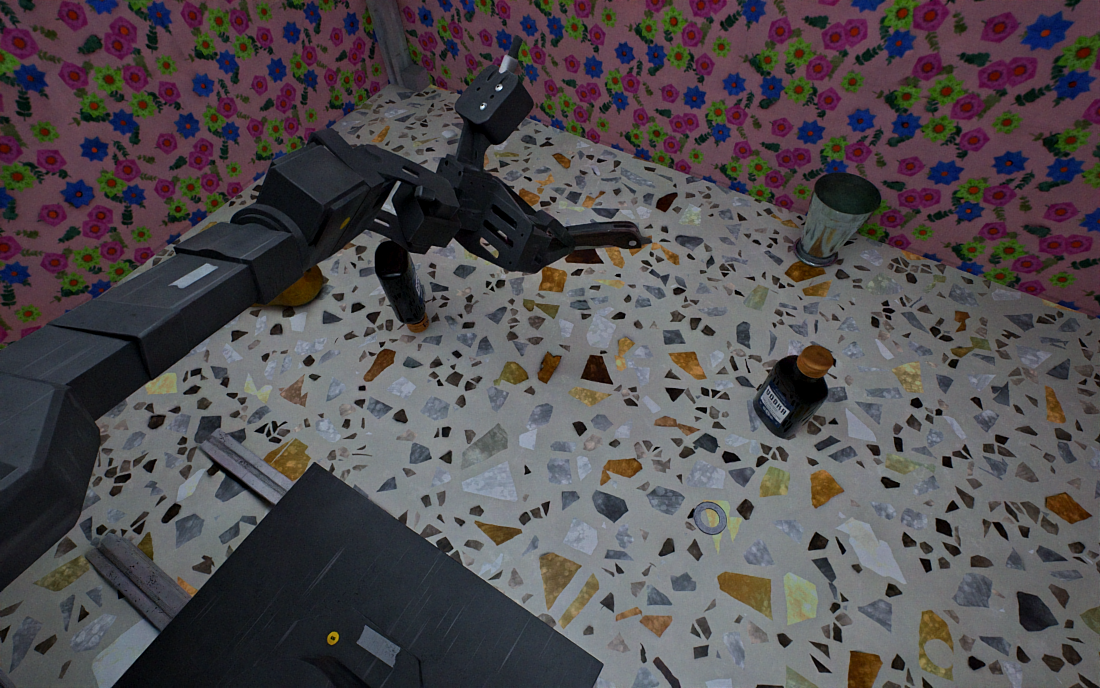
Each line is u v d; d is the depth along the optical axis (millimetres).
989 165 662
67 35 643
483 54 963
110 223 770
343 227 331
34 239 702
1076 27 533
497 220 433
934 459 622
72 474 171
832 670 509
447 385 696
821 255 774
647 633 531
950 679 502
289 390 698
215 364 724
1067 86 569
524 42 897
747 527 585
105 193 748
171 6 720
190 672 491
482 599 519
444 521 598
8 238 678
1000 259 738
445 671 486
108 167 738
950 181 699
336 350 731
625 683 508
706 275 788
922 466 618
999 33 567
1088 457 618
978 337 714
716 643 524
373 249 836
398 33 1017
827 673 508
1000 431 639
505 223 426
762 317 742
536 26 862
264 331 753
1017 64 578
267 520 568
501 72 398
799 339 720
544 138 982
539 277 795
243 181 917
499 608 514
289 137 956
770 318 741
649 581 557
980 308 740
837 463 622
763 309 750
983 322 727
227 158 876
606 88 877
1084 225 654
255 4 811
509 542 583
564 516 597
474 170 415
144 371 217
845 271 785
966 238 742
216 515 609
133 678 490
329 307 774
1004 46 573
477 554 577
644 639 528
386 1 972
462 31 950
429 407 678
